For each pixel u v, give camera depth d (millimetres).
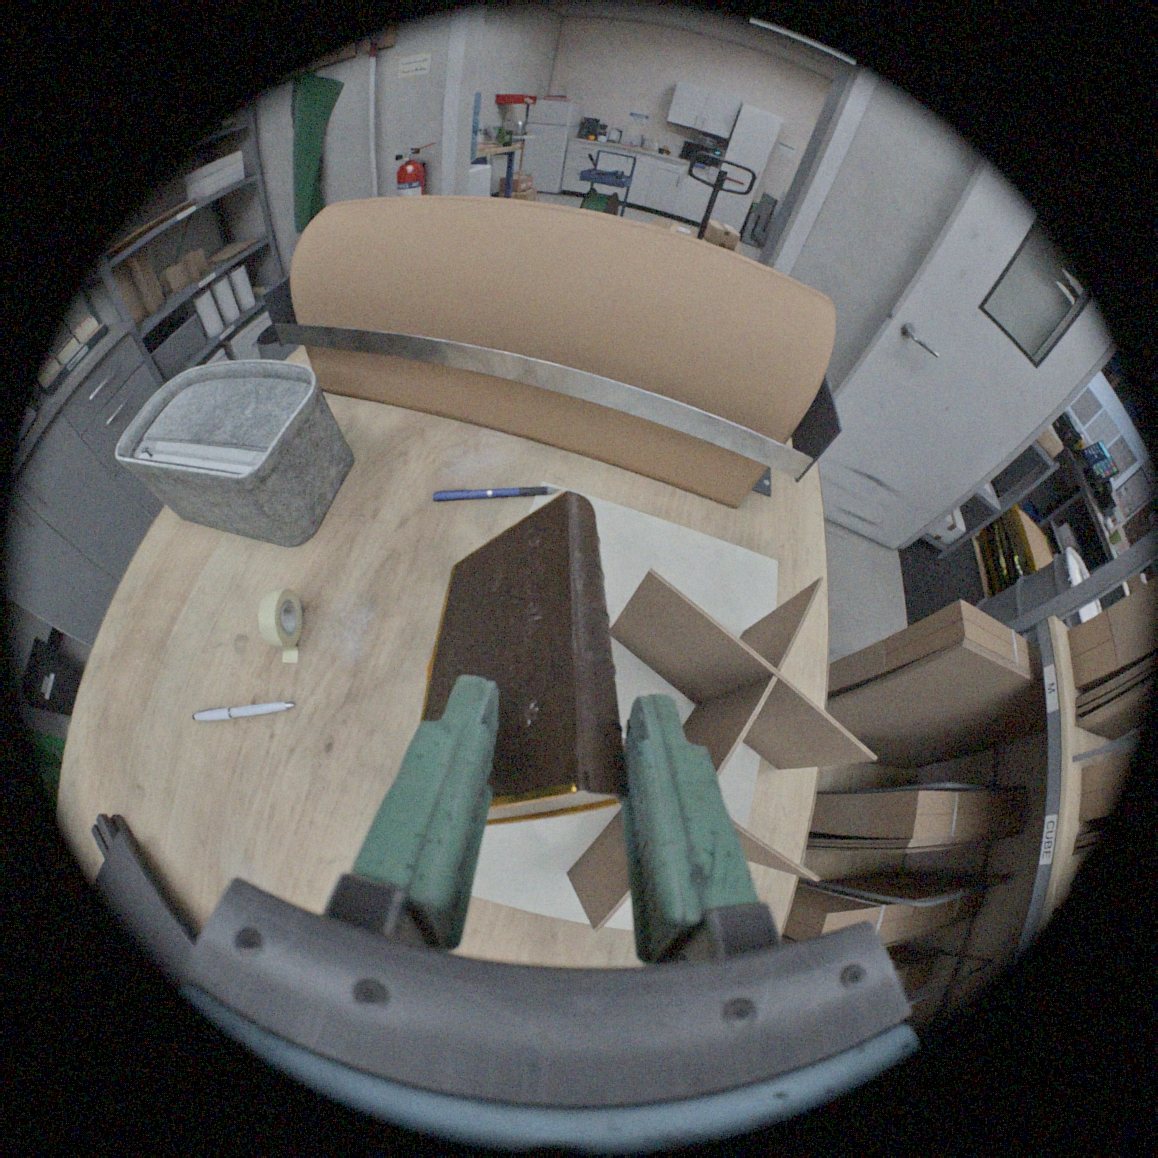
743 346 312
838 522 1743
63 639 816
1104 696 265
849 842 696
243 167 685
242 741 278
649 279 297
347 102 591
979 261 532
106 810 179
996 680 491
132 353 692
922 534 1648
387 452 445
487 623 161
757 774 346
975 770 867
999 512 1366
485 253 299
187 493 287
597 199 1889
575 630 129
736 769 345
